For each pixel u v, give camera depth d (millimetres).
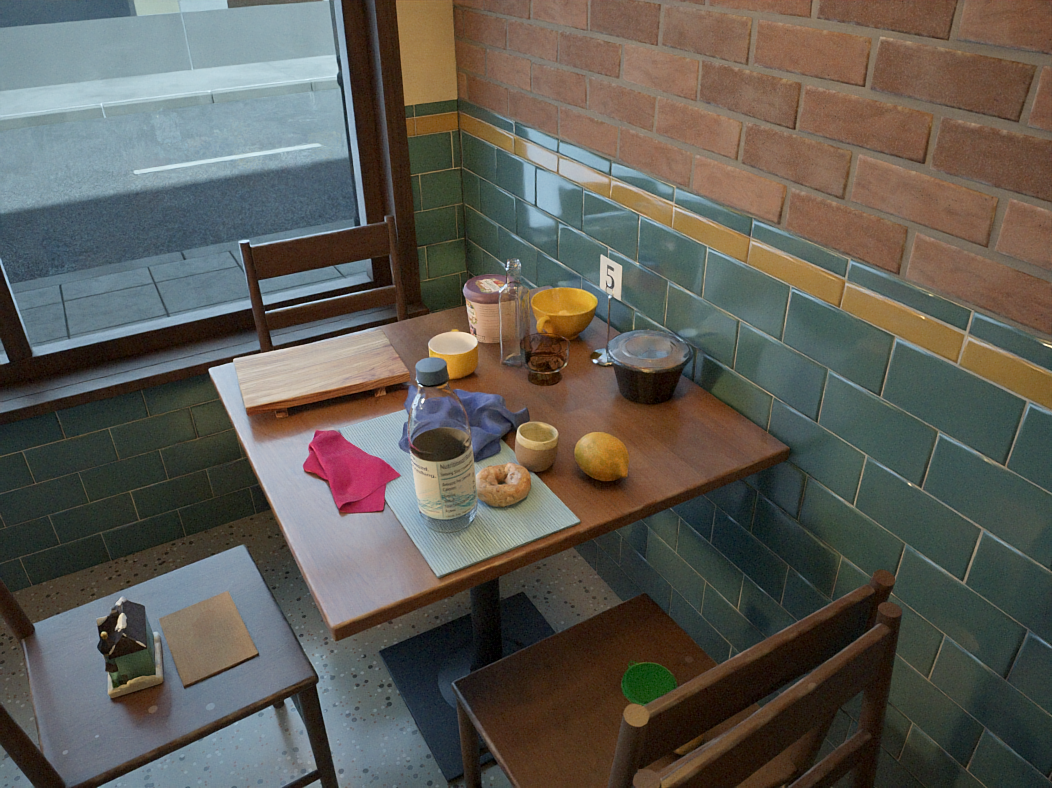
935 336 1084
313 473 1335
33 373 2010
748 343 1415
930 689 1256
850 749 968
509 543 1179
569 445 1396
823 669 862
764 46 1205
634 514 1252
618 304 1744
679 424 1447
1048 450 984
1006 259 971
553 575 2193
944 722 1247
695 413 1478
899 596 1262
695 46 1331
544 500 1262
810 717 877
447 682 1865
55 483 2076
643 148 1527
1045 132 891
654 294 1619
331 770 1471
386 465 1330
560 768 1195
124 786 1668
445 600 2118
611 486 1298
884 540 1259
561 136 1766
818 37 1117
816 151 1174
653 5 1394
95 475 2120
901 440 1179
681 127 1416
